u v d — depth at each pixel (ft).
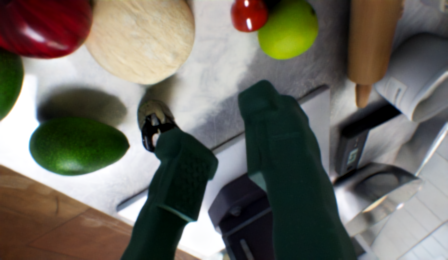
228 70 1.153
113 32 0.714
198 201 0.403
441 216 2.946
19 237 5.626
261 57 1.182
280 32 0.910
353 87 1.663
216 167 0.462
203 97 1.202
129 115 1.099
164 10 0.738
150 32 0.749
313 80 1.446
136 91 1.035
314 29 0.925
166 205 0.356
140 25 0.725
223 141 1.488
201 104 1.224
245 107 0.322
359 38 1.182
